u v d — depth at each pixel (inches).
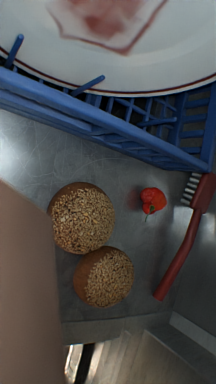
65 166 12.69
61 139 12.43
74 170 12.98
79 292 12.25
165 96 15.63
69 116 10.67
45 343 2.34
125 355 15.62
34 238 2.75
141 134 10.18
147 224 16.17
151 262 16.76
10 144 11.07
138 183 15.42
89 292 11.89
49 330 2.52
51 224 3.41
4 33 8.56
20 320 2.01
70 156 12.79
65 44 9.47
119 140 11.58
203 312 16.41
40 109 9.94
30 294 2.33
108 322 15.34
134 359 17.18
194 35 8.33
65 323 13.59
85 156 13.26
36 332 2.23
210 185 16.92
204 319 16.17
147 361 16.02
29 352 2.00
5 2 7.44
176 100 16.34
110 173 14.22
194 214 16.82
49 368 2.27
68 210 10.77
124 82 11.10
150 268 16.77
